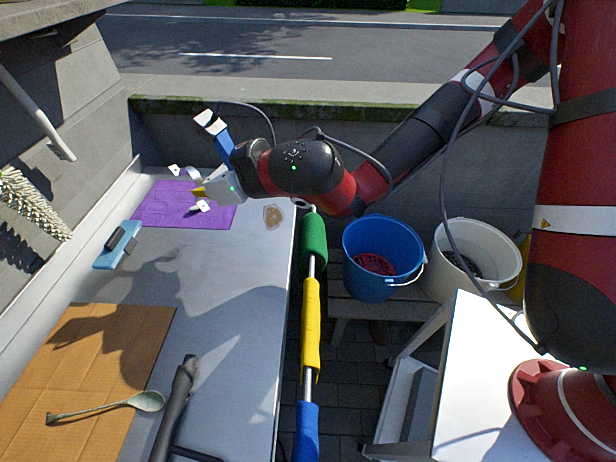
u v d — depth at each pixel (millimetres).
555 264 296
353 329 1406
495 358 587
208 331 528
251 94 857
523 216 1181
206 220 732
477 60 417
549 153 303
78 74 655
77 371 472
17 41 499
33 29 369
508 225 1230
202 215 745
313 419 466
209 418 433
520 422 508
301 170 372
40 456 395
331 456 1056
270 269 630
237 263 640
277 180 399
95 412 433
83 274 611
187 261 641
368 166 482
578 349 291
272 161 397
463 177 1031
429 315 1021
